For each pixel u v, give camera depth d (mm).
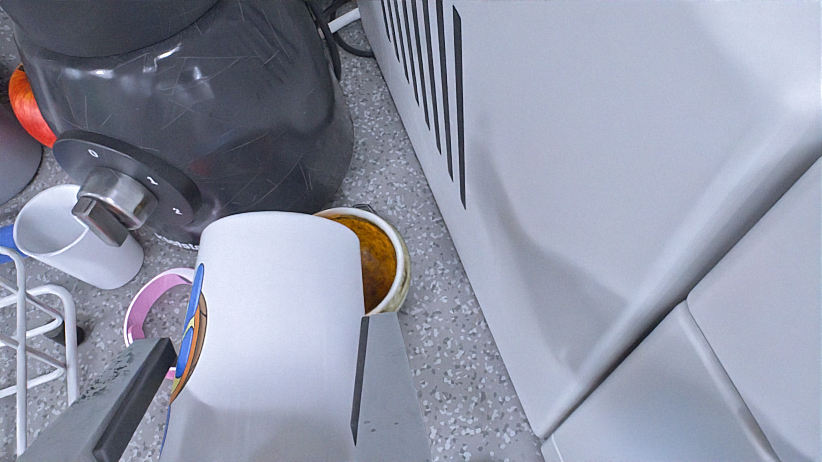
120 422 102
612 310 117
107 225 270
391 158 380
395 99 367
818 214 55
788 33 55
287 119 284
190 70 241
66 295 324
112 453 98
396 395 98
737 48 59
